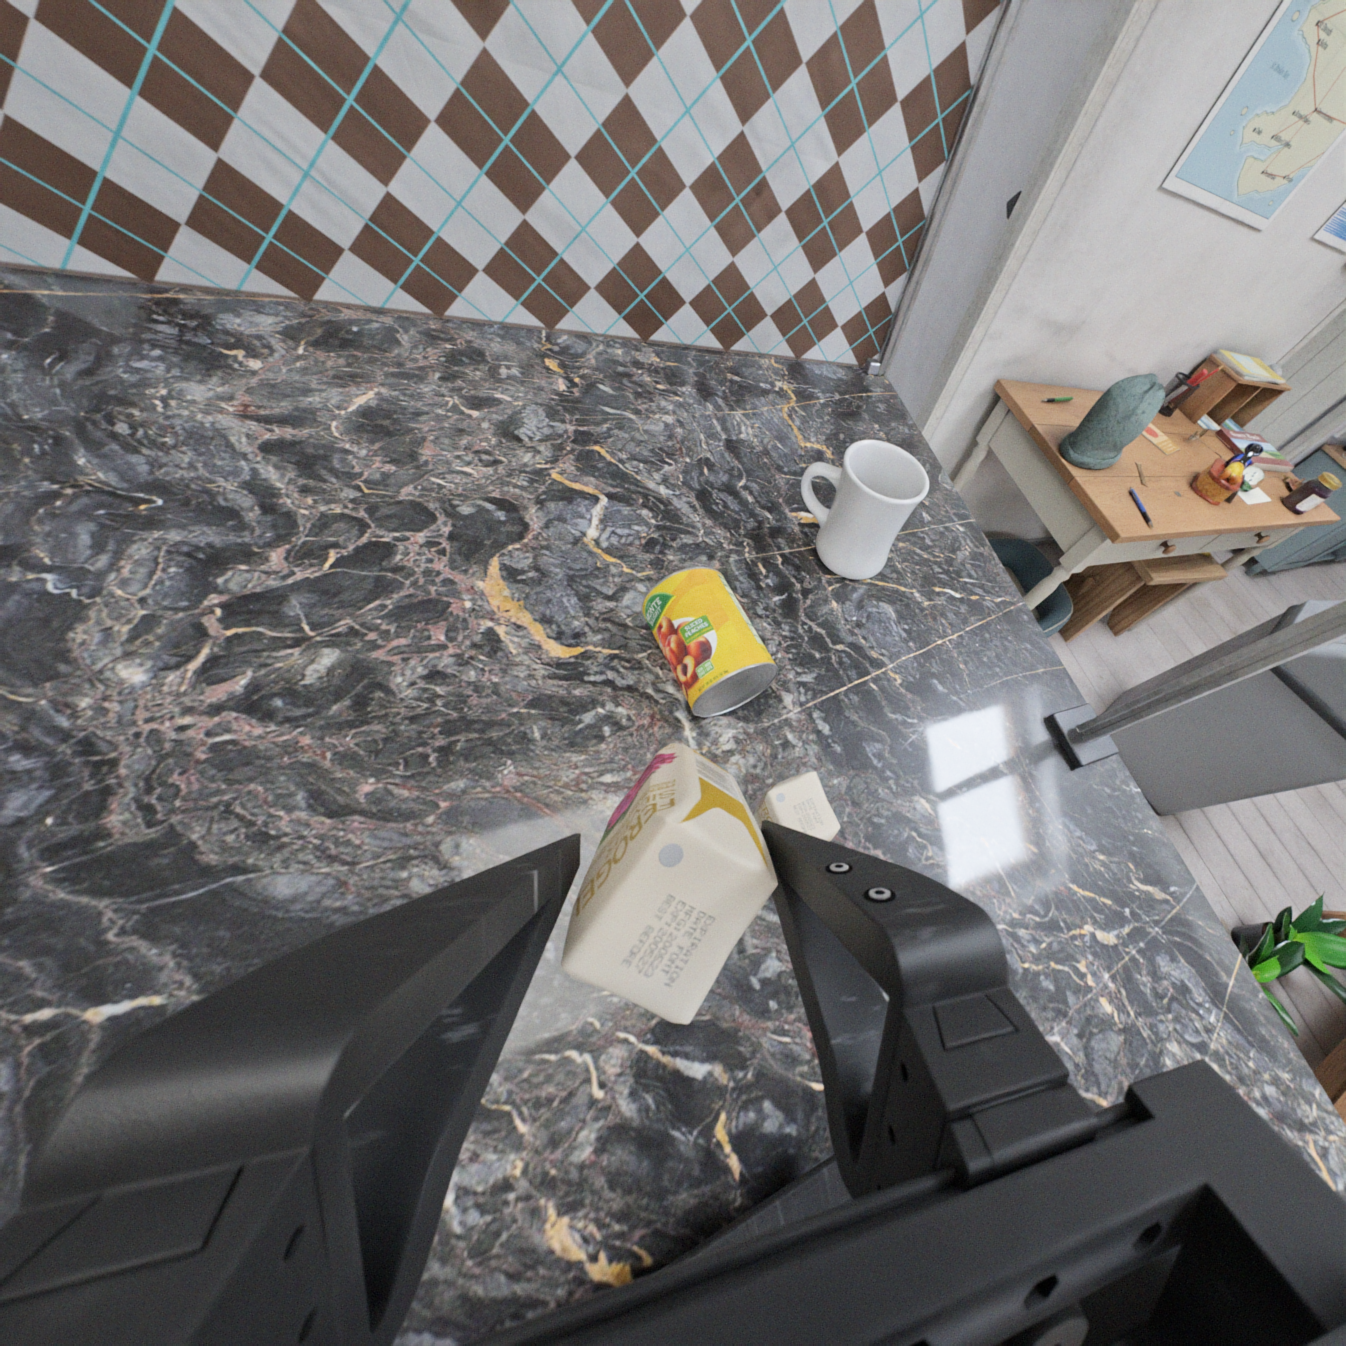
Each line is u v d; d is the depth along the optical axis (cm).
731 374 63.7
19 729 25.8
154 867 24.6
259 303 46.2
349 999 5.1
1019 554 182.3
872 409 69.7
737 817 12.4
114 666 28.4
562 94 41.7
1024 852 39.7
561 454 47.5
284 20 34.6
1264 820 166.8
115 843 24.7
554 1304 21.3
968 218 107.9
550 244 50.2
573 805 31.7
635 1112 25.1
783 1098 27.1
